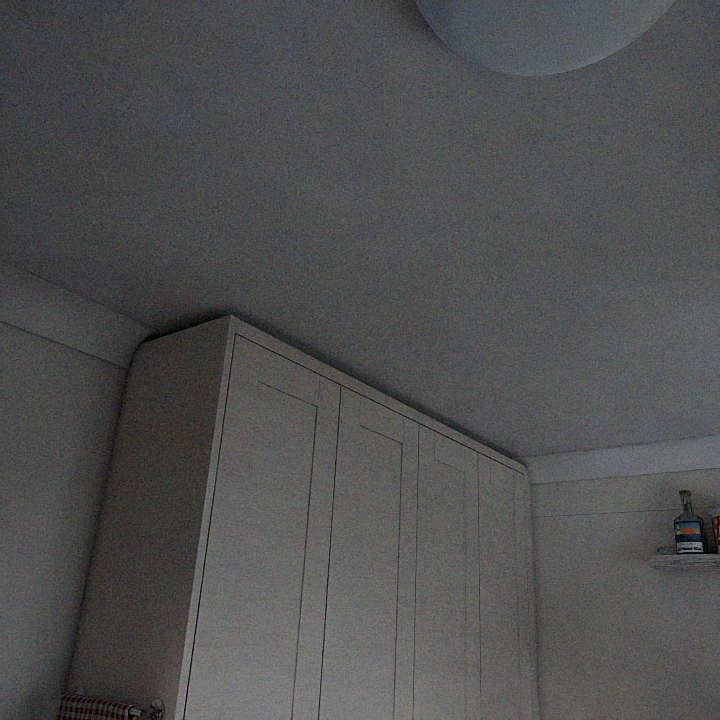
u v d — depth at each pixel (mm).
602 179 979
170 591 1241
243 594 1305
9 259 1296
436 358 1641
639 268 1203
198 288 1366
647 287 1264
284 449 1473
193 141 950
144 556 1320
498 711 2006
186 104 883
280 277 1304
